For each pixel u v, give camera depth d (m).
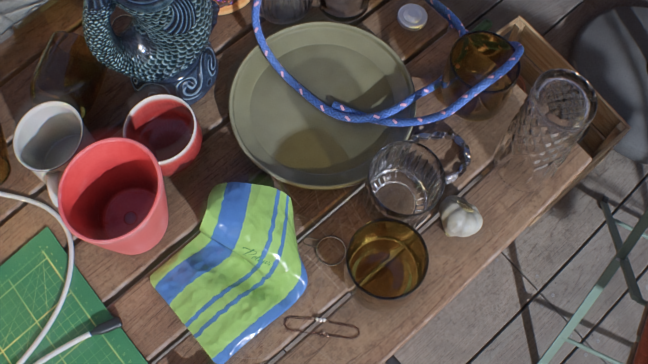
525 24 1.466
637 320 1.404
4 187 0.722
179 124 0.736
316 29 0.778
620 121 1.382
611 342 1.388
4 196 0.714
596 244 1.468
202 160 0.734
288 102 0.753
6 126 0.749
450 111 0.682
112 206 0.706
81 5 0.810
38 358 0.652
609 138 1.424
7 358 0.651
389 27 0.796
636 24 1.609
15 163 0.733
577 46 1.599
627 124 1.376
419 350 1.387
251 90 0.757
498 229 0.707
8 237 0.701
